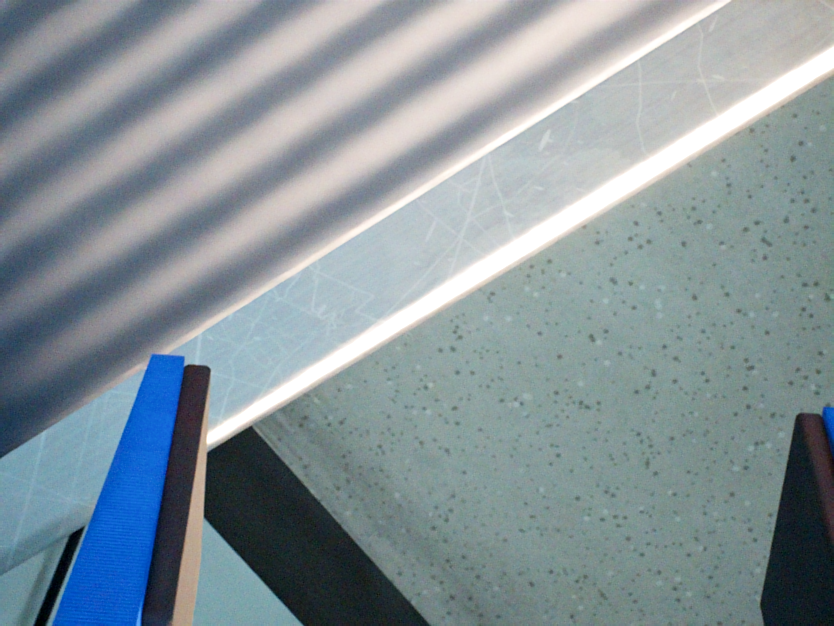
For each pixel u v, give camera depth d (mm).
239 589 1364
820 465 178
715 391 1412
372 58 422
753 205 1349
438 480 1464
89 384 462
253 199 438
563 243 1373
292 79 425
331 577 1454
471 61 420
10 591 1186
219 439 474
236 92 428
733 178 1342
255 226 441
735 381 1407
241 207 439
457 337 1412
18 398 465
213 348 461
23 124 435
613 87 425
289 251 443
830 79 1306
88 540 160
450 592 1505
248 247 443
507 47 418
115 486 166
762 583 1477
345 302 453
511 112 424
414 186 433
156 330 454
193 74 427
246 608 1360
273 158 433
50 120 434
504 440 1444
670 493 1451
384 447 1456
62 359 460
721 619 1494
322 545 1464
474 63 420
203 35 423
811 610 173
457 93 423
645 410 1423
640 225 1362
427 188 434
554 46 417
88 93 431
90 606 153
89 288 451
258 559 1394
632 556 1477
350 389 1437
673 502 1454
